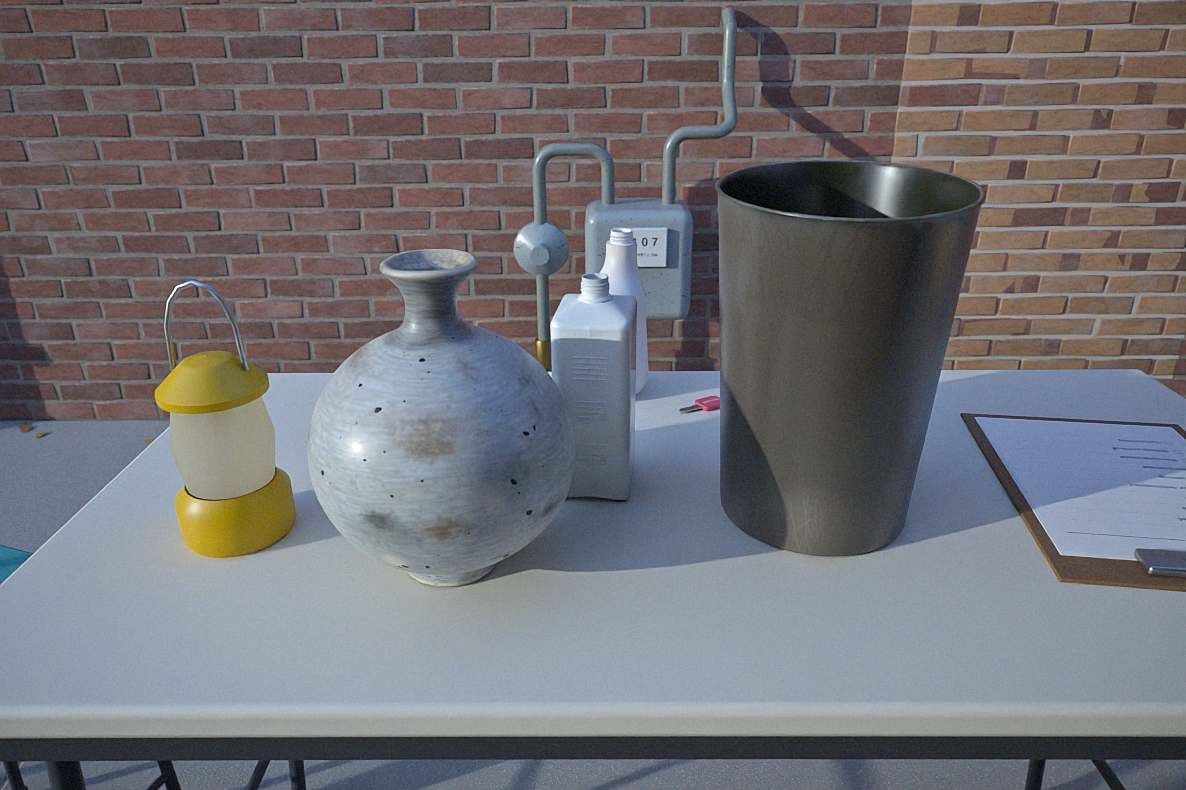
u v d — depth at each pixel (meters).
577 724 0.565
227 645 0.621
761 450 0.689
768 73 2.294
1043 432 0.922
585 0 2.228
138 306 2.563
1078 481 0.823
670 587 0.681
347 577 0.697
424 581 0.684
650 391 1.045
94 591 0.682
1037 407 0.994
